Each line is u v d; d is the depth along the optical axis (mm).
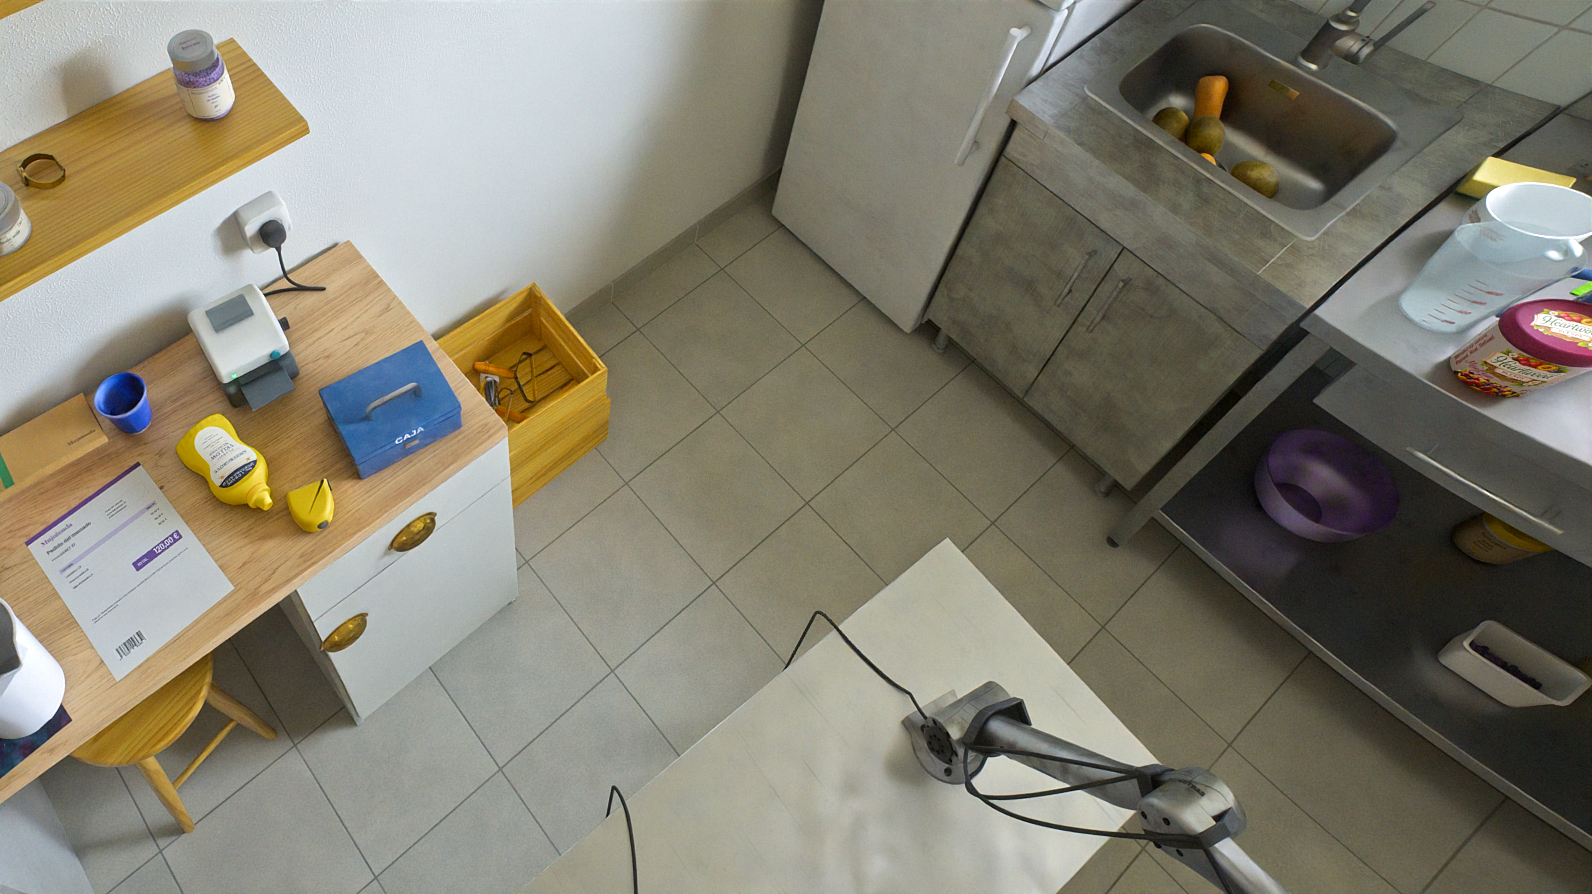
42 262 1359
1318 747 2359
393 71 1854
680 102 2551
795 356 2880
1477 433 1765
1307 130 2192
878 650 1578
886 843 1438
